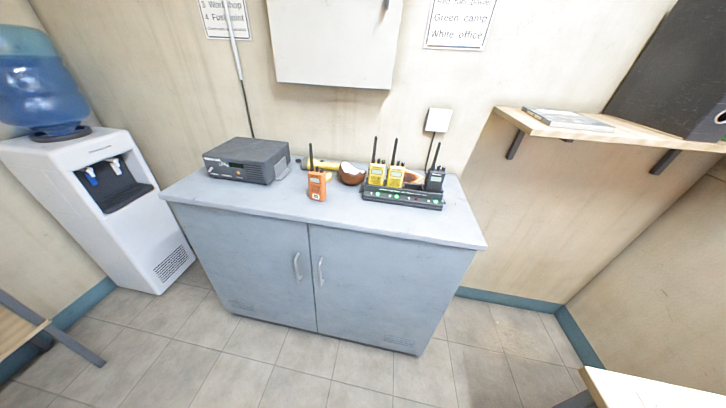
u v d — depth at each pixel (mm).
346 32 715
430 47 770
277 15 726
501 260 1233
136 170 1200
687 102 551
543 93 784
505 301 1407
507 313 1385
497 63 762
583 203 971
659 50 626
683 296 834
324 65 780
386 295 882
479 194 1041
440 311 872
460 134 912
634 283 993
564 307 1322
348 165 895
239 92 992
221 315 1310
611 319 1064
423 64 804
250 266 954
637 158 838
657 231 937
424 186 789
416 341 1034
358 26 701
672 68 590
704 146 538
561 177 929
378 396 1031
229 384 1047
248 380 1062
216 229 857
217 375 1073
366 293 900
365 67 759
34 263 1067
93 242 1156
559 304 1332
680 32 584
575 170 903
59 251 1146
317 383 1062
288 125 1034
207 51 922
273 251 865
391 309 929
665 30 618
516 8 681
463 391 1058
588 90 756
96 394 1000
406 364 1140
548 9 669
